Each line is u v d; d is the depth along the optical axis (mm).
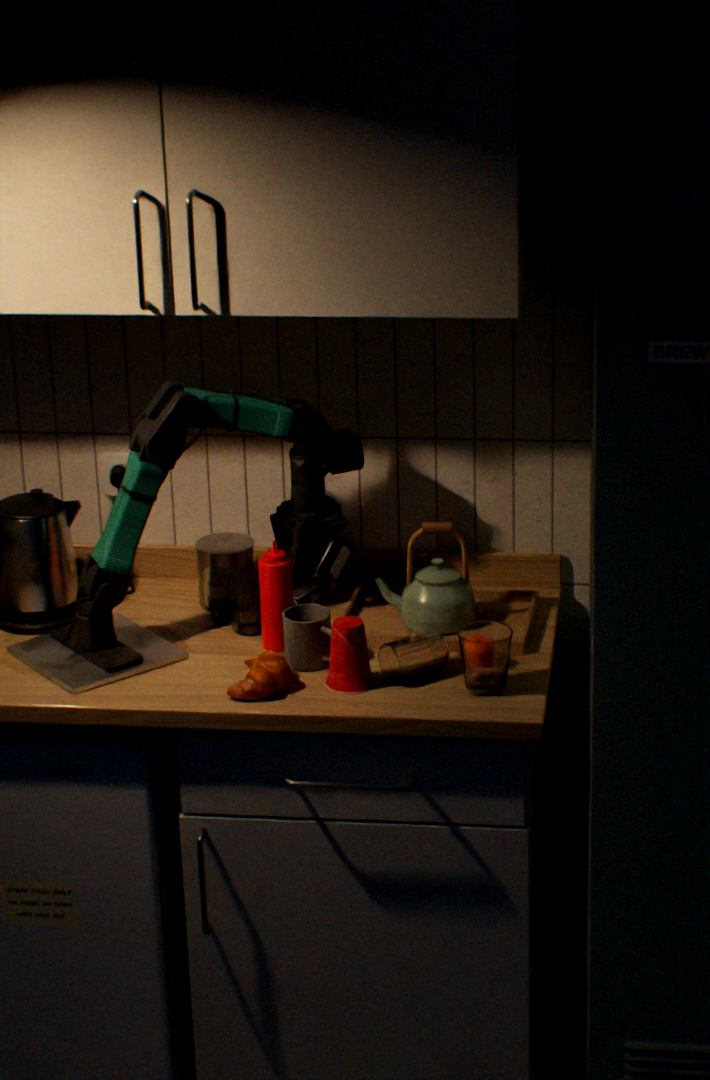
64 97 3527
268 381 3998
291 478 3871
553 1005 4498
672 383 3333
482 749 3619
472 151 3473
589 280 3852
